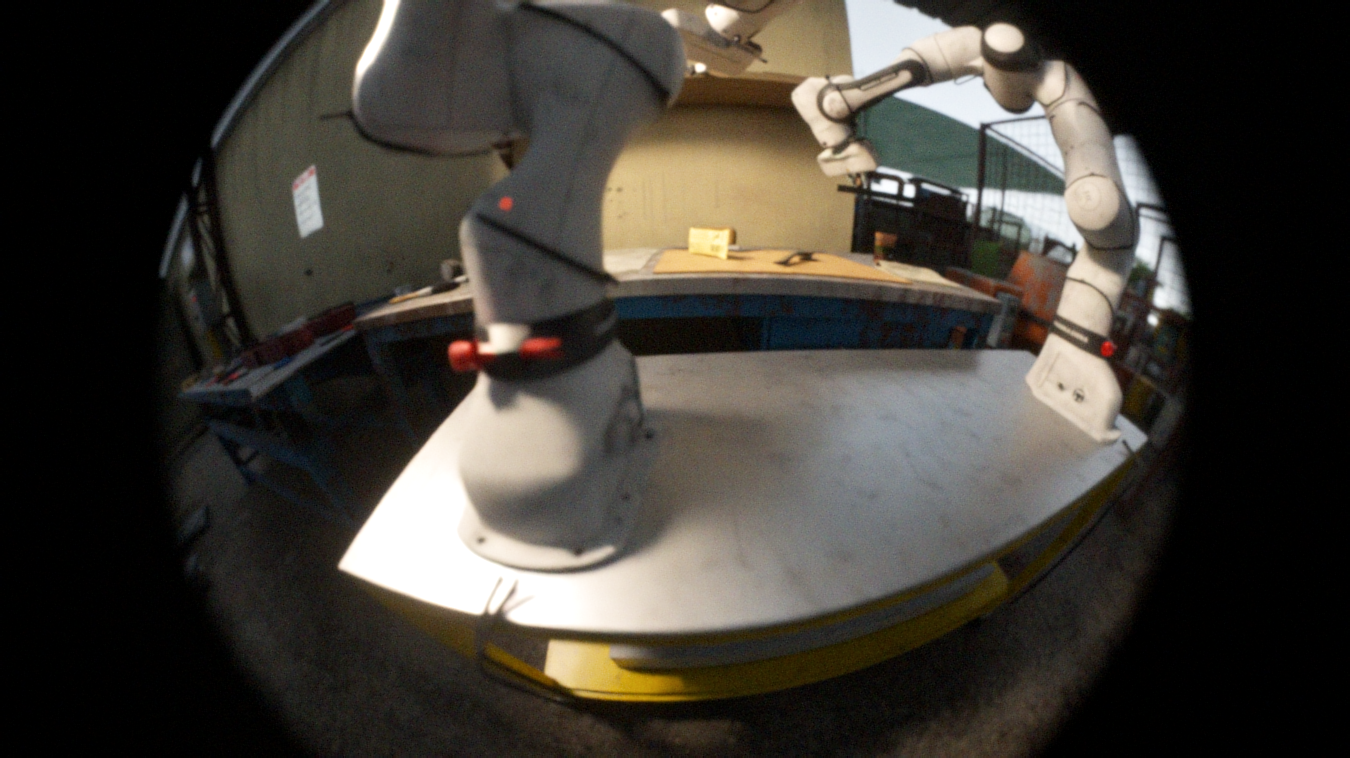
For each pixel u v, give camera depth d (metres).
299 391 0.440
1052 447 0.216
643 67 0.138
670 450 0.288
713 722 0.477
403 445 1.399
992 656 0.407
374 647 0.503
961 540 0.164
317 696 0.273
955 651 0.475
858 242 2.934
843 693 0.486
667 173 0.916
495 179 0.911
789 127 0.803
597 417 0.210
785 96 0.661
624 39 0.121
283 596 0.486
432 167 0.858
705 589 0.170
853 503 0.216
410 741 0.308
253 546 0.584
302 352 0.539
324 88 0.517
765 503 0.227
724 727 0.464
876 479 0.235
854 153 0.584
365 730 0.273
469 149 0.840
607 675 0.450
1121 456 0.156
